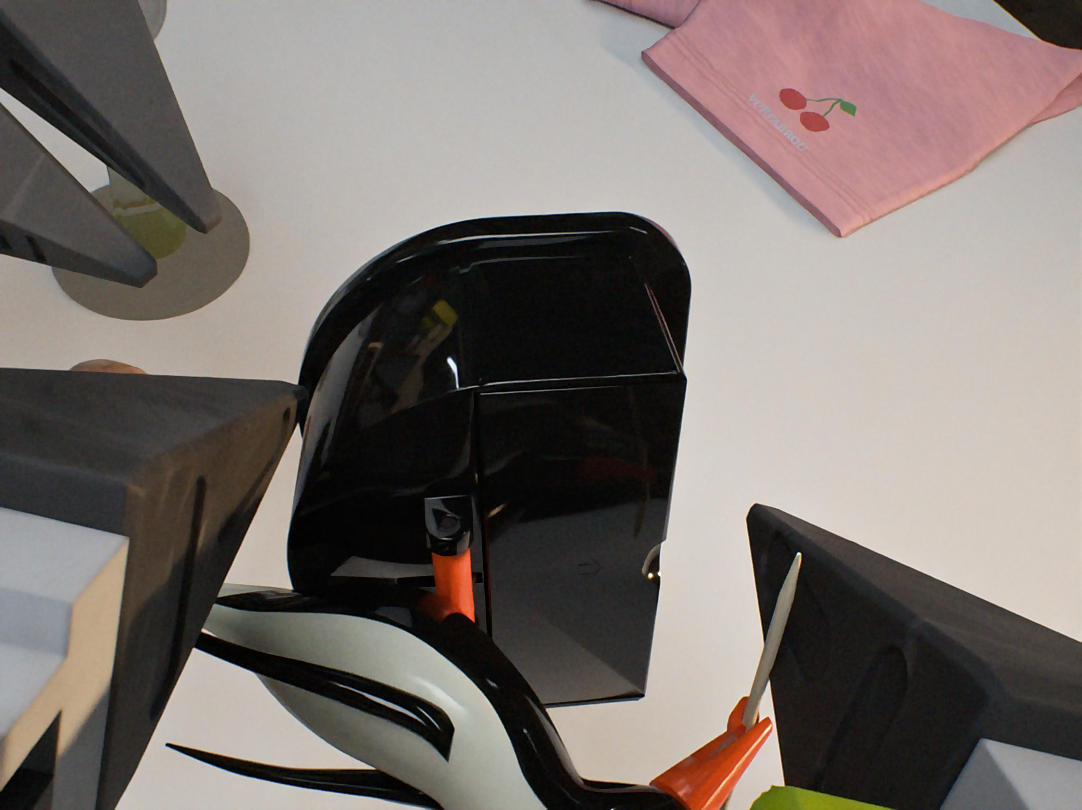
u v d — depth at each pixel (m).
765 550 0.117
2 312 0.350
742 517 0.351
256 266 0.380
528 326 0.121
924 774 0.072
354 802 0.278
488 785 0.101
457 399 0.112
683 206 0.436
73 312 0.355
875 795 0.078
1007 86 0.498
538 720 0.108
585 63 0.483
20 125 0.121
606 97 0.470
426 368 0.117
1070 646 0.085
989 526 0.365
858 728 0.085
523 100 0.460
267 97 0.434
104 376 0.089
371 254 0.392
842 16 0.486
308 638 0.115
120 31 0.127
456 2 0.494
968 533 0.362
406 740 0.108
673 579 0.333
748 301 0.410
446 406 0.113
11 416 0.064
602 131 0.456
